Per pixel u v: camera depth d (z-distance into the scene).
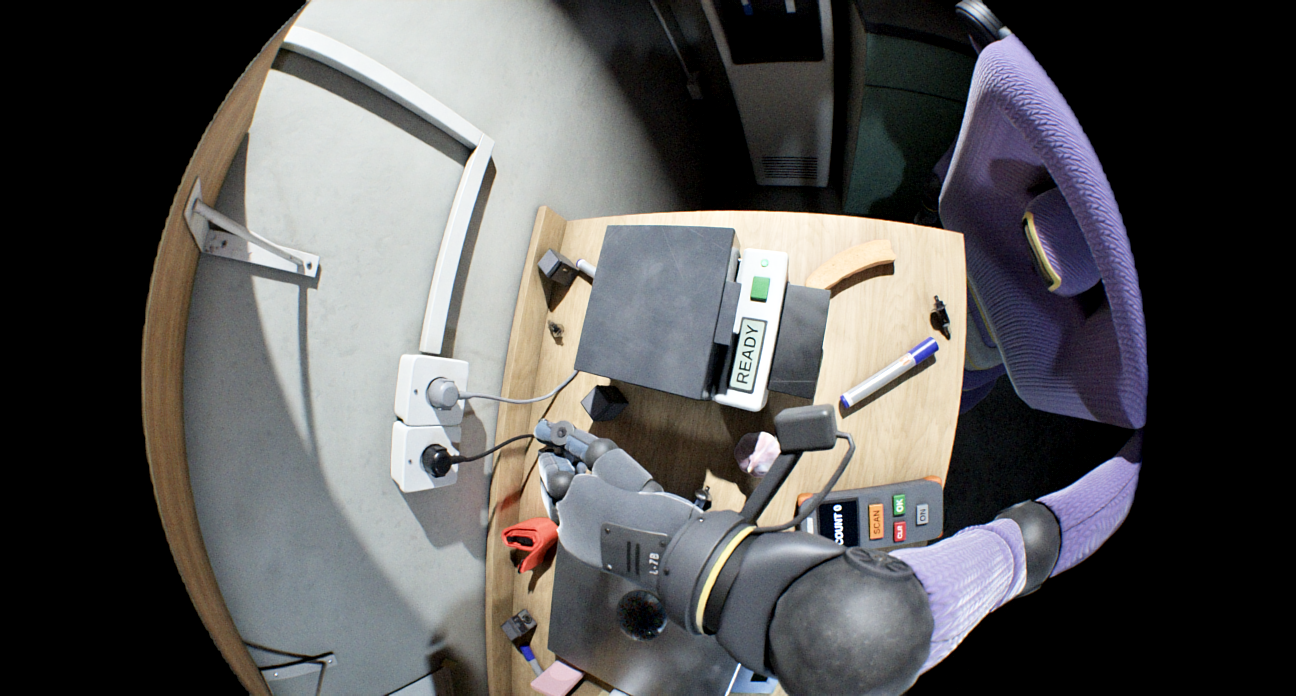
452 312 0.413
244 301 0.175
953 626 0.087
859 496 0.322
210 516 0.133
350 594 0.290
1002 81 0.111
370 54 0.196
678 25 0.809
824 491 0.127
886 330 0.345
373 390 0.326
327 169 0.219
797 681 0.086
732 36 0.654
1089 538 0.095
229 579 0.136
